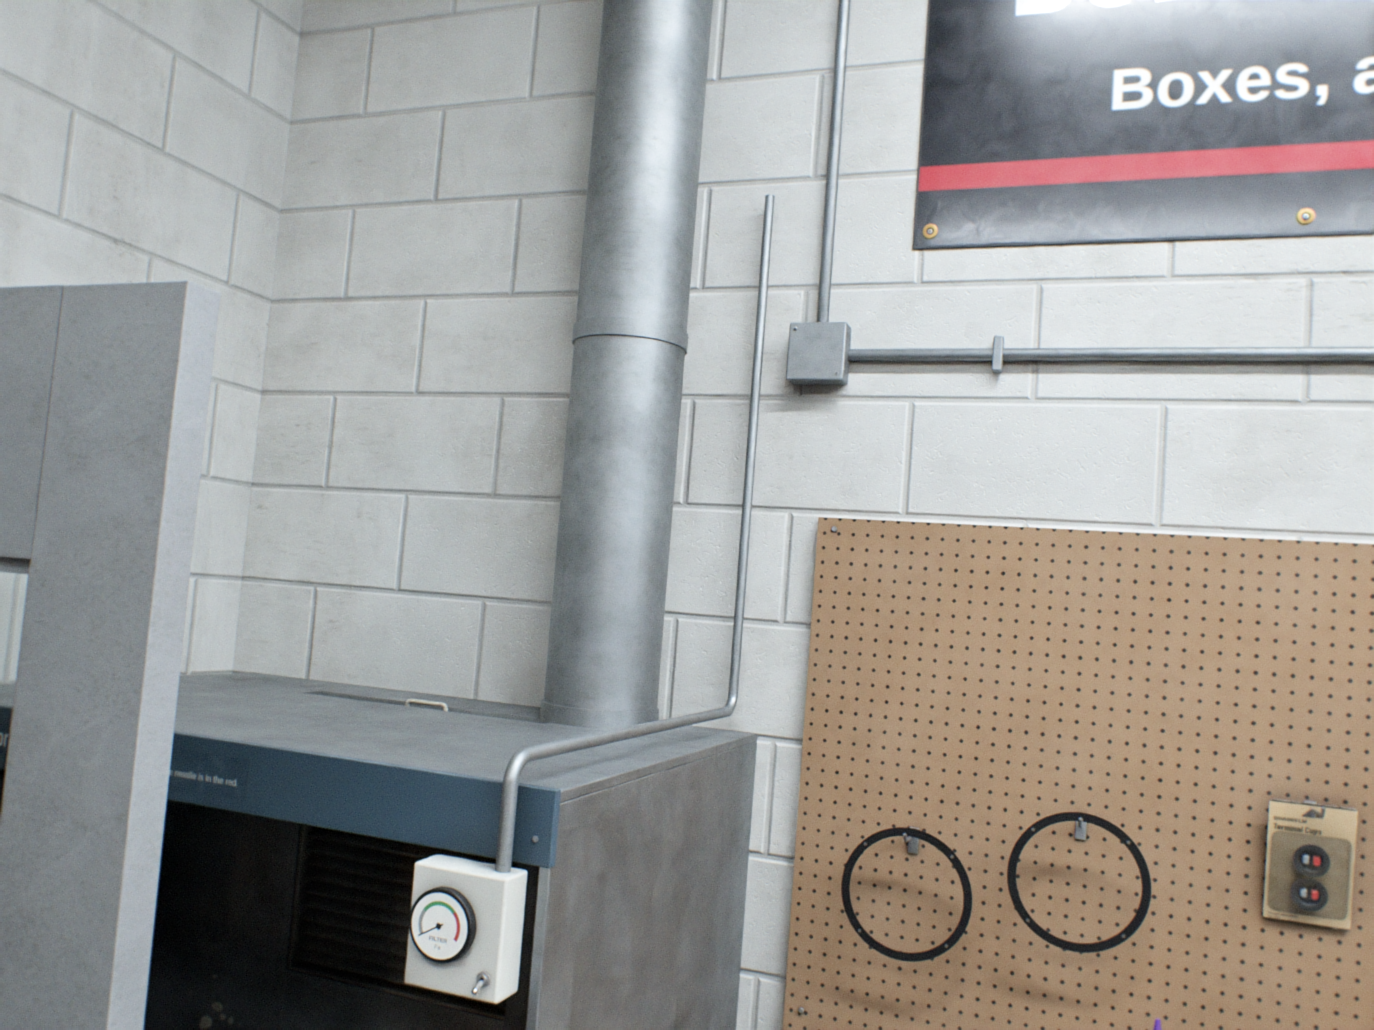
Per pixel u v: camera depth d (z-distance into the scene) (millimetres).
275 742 1451
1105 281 1848
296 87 2484
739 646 1973
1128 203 1842
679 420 1998
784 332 2034
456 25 2349
